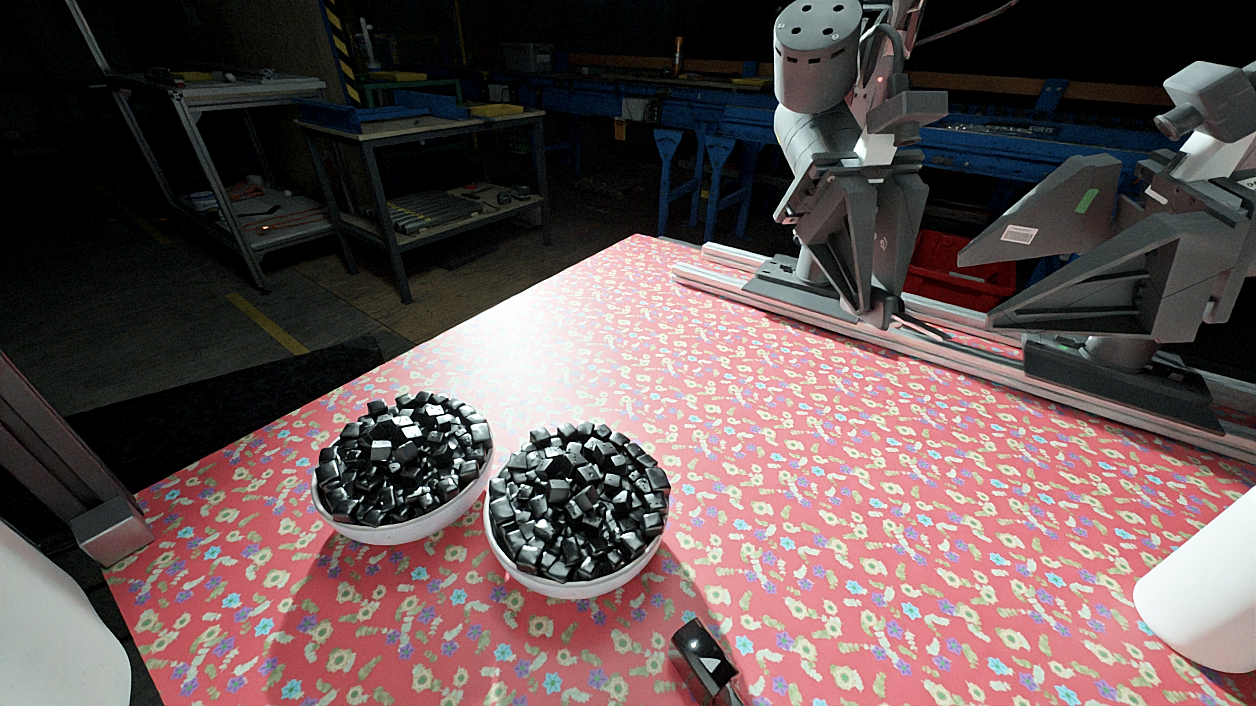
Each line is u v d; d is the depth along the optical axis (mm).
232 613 356
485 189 2753
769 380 622
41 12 4072
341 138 1851
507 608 366
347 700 312
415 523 366
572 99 3397
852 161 341
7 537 303
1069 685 327
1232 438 509
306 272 2434
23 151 4516
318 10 2008
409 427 417
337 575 384
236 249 2132
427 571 390
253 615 356
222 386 1116
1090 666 338
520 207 2535
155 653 331
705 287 833
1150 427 549
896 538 425
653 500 375
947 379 632
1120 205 304
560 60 4033
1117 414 562
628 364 645
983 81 2512
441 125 1984
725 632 354
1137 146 1808
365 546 407
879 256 365
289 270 2451
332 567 390
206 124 3639
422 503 371
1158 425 544
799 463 500
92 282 2290
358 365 1200
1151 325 246
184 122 1777
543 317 747
